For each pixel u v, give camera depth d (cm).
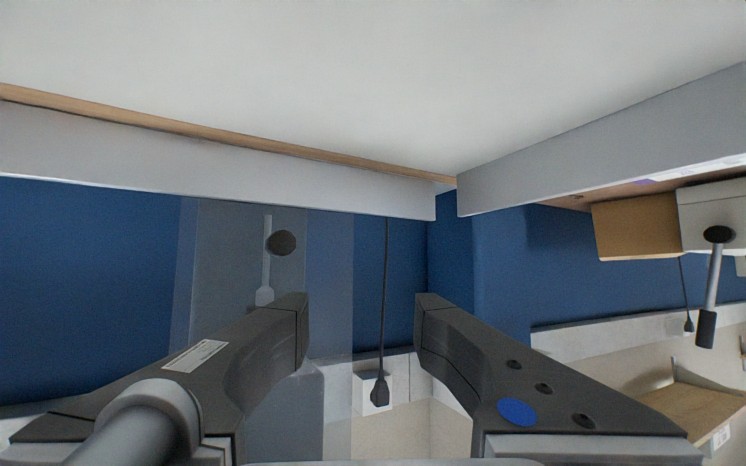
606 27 13.4
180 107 20.1
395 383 69.9
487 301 68.2
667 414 117.6
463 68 16.0
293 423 21.7
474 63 15.6
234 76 16.8
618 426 6.1
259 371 9.7
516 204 26.9
